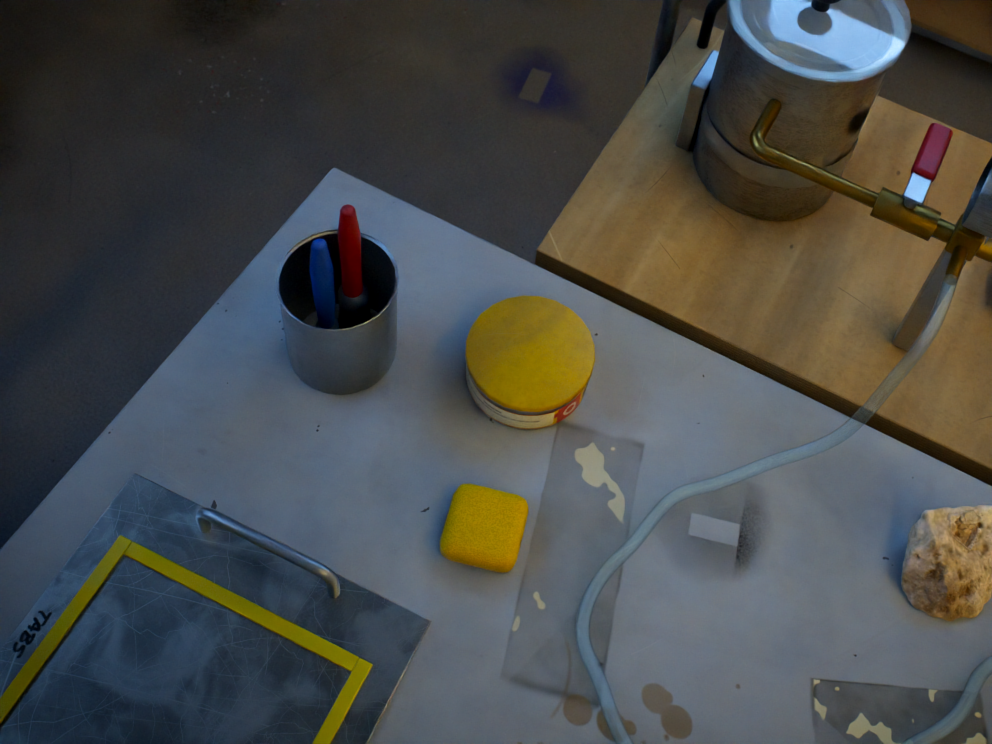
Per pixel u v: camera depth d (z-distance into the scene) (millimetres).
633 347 1139
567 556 1001
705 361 1138
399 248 1182
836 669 966
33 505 1880
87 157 2325
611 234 1222
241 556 968
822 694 952
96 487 995
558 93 2572
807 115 1129
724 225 1246
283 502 1004
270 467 1023
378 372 1072
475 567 987
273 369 1082
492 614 964
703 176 1271
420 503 1017
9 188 2259
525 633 957
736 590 998
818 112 1125
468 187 2381
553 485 1040
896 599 1009
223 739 880
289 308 1073
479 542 972
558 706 924
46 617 921
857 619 994
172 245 2217
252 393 1065
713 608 987
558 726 915
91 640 914
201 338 1095
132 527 973
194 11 2610
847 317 1188
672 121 1332
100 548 959
